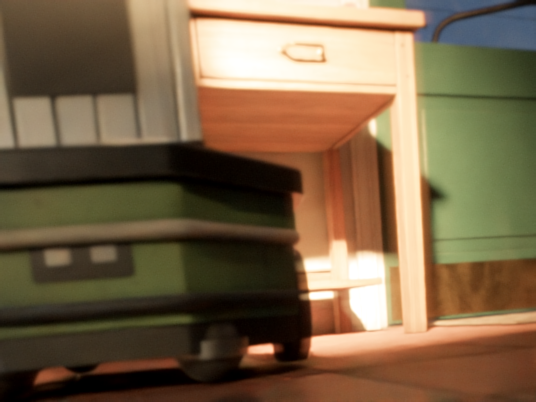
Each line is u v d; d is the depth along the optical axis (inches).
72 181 22.55
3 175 21.96
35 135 24.88
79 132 25.06
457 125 83.22
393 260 82.21
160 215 23.28
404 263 59.43
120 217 23.12
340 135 68.66
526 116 86.59
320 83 54.39
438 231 84.13
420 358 30.88
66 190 22.76
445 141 82.91
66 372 44.51
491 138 85.16
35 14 24.19
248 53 51.66
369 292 80.85
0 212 22.59
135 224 22.70
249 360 40.51
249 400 20.36
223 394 22.68
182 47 25.08
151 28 24.85
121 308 23.00
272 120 61.43
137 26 24.77
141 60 24.97
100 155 22.25
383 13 54.06
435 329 64.73
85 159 22.21
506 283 88.43
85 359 23.84
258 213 27.05
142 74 25.04
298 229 77.25
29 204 22.67
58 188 22.71
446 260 84.84
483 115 84.34
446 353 32.59
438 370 24.60
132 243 23.30
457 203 84.59
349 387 21.55
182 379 30.49
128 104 25.14
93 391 28.18
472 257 86.13
